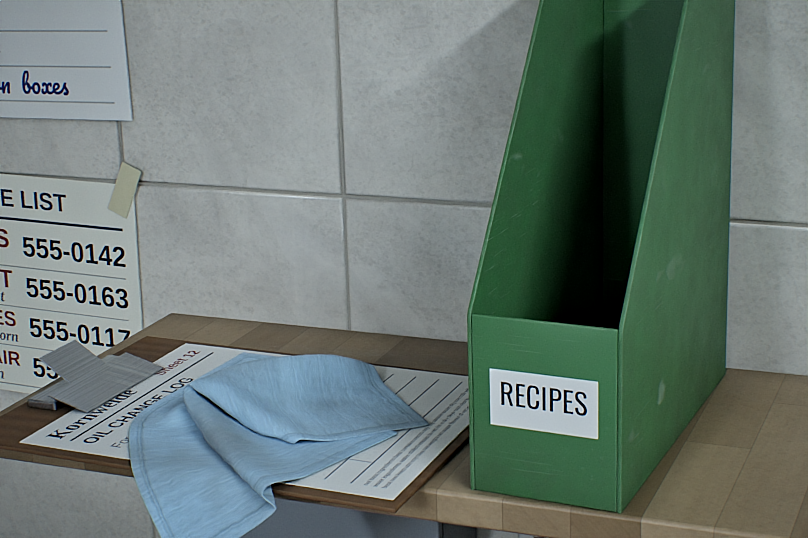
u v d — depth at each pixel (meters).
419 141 1.168
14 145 1.311
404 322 1.215
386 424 1.018
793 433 0.997
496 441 0.913
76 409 1.068
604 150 1.098
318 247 1.226
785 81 1.053
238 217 1.246
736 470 0.944
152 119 1.252
